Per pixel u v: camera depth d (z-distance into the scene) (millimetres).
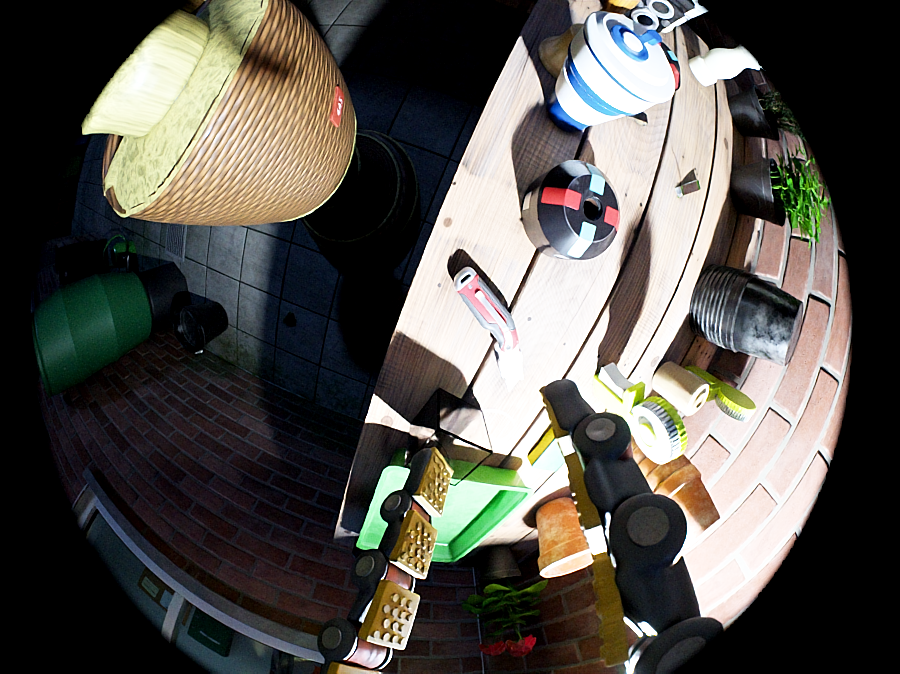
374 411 306
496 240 233
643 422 194
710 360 298
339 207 619
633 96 89
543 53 148
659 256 235
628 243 231
